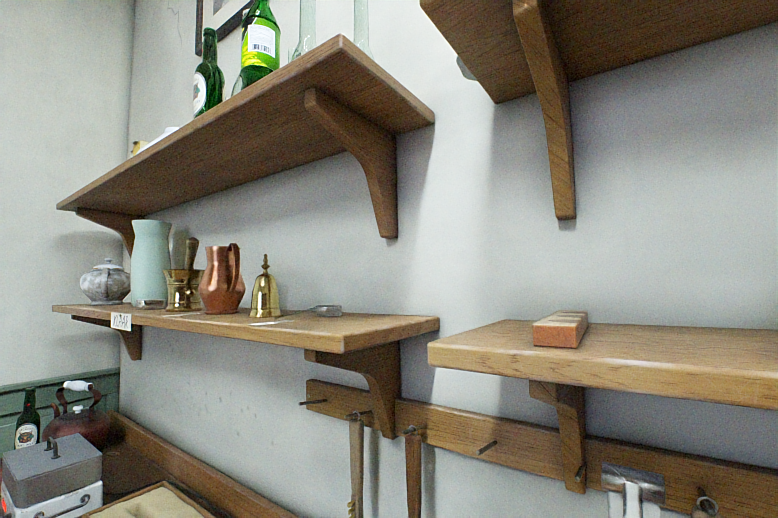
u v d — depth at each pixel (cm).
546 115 40.2
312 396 68.7
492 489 49.5
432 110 56.6
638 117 41.3
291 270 76.9
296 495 73.1
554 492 44.8
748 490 33.0
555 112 39.6
